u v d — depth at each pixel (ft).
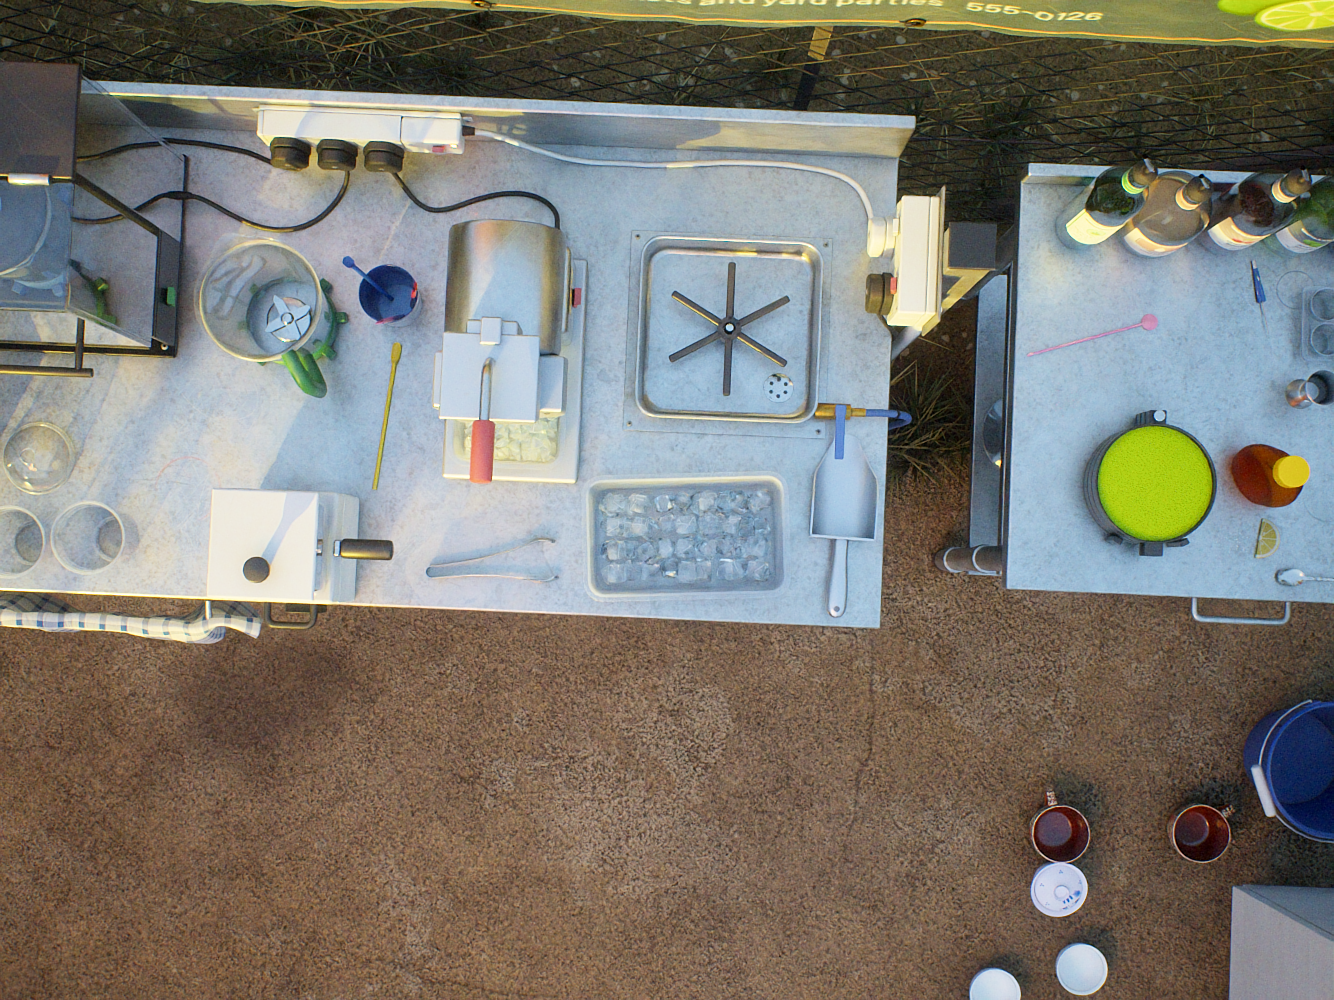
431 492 8.077
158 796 10.826
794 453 8.083
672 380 8.068
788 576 8.060
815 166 8.115
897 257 7.202
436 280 8.118
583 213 8.130
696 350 8.074
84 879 10.803
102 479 8.081
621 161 8.114
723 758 10.833
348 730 10.841
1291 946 9.358
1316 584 7.991
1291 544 7.999
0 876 10.806
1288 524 8.002
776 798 10.822
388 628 10.867
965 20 6.686
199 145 8.129
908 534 10.888
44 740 10.840
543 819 10.818
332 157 7.642
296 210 8.131
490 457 6.770
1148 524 7.799
